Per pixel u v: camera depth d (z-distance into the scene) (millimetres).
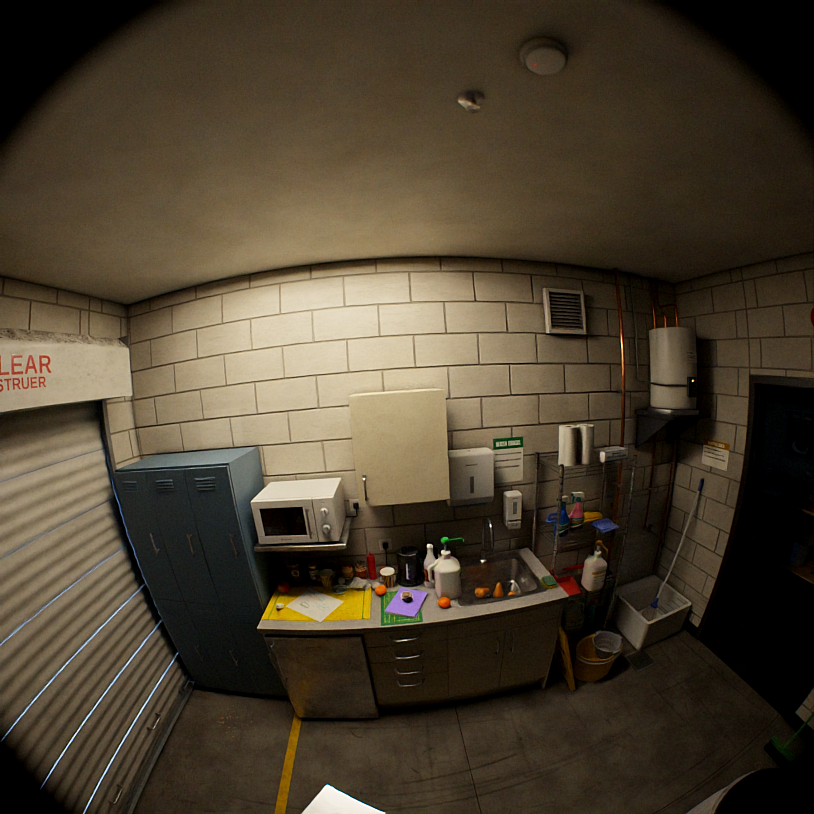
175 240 1094
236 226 1140
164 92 335
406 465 1734
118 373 1383
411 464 1736
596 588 1960
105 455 1490
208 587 1591
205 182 769
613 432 2142
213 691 1762
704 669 1463
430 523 2128
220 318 1780
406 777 1245
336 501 1737
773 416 2455
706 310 1721
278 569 2012
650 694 1470
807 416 1941
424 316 1900
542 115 597
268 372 1872
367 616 1610
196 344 1796
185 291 1719
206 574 1576
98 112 277
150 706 1247
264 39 294
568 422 2101
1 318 665
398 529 2114
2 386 611
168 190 734
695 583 1927
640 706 1407
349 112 601
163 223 924
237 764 1200
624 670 1763
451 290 1885
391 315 1882
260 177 835
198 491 1495
